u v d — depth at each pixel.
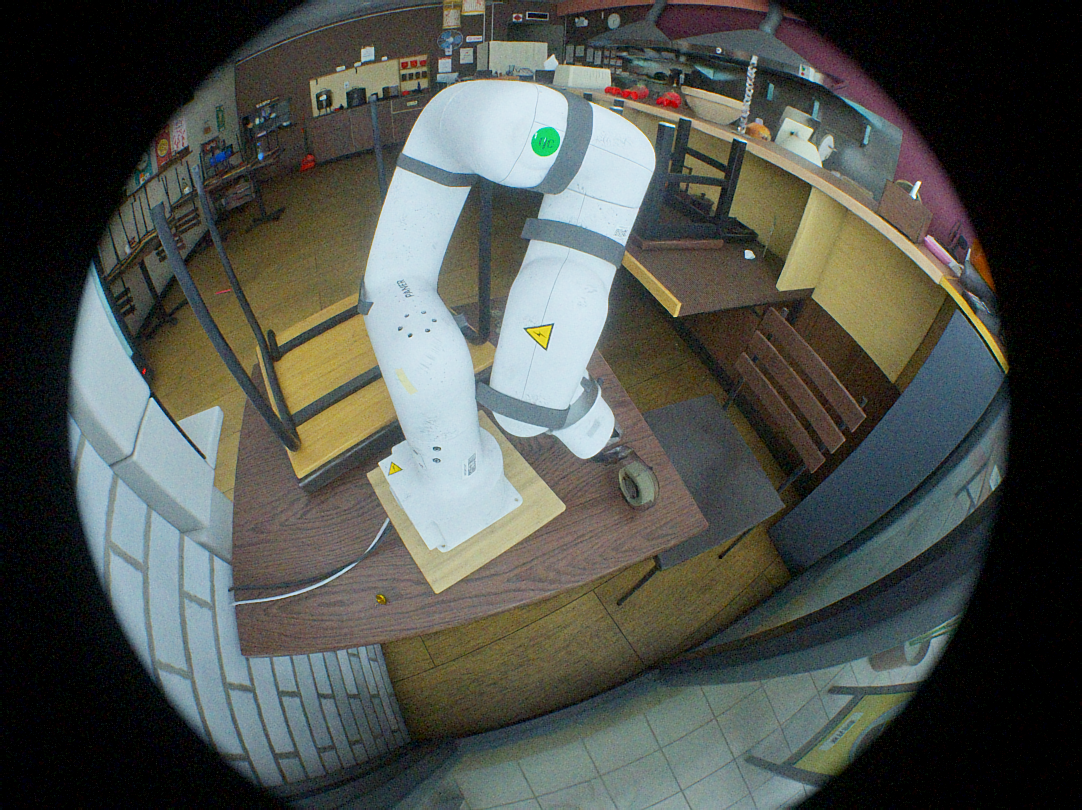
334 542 0.465
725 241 1.162
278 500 0.495
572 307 0.279
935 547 0.208
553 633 1.048
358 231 2.721
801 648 0.373
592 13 3.496
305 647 0.365
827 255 0.944
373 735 0.600
